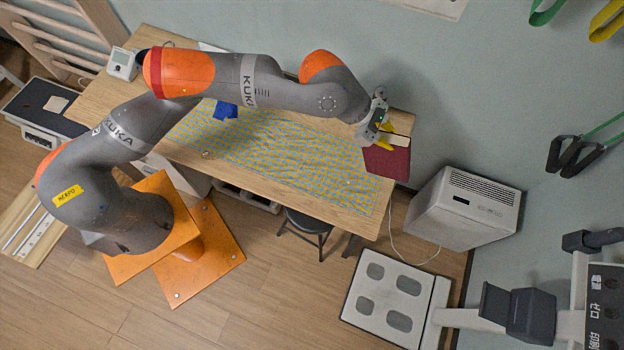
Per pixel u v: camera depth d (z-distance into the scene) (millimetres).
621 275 712
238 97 790
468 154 1370
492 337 1283
